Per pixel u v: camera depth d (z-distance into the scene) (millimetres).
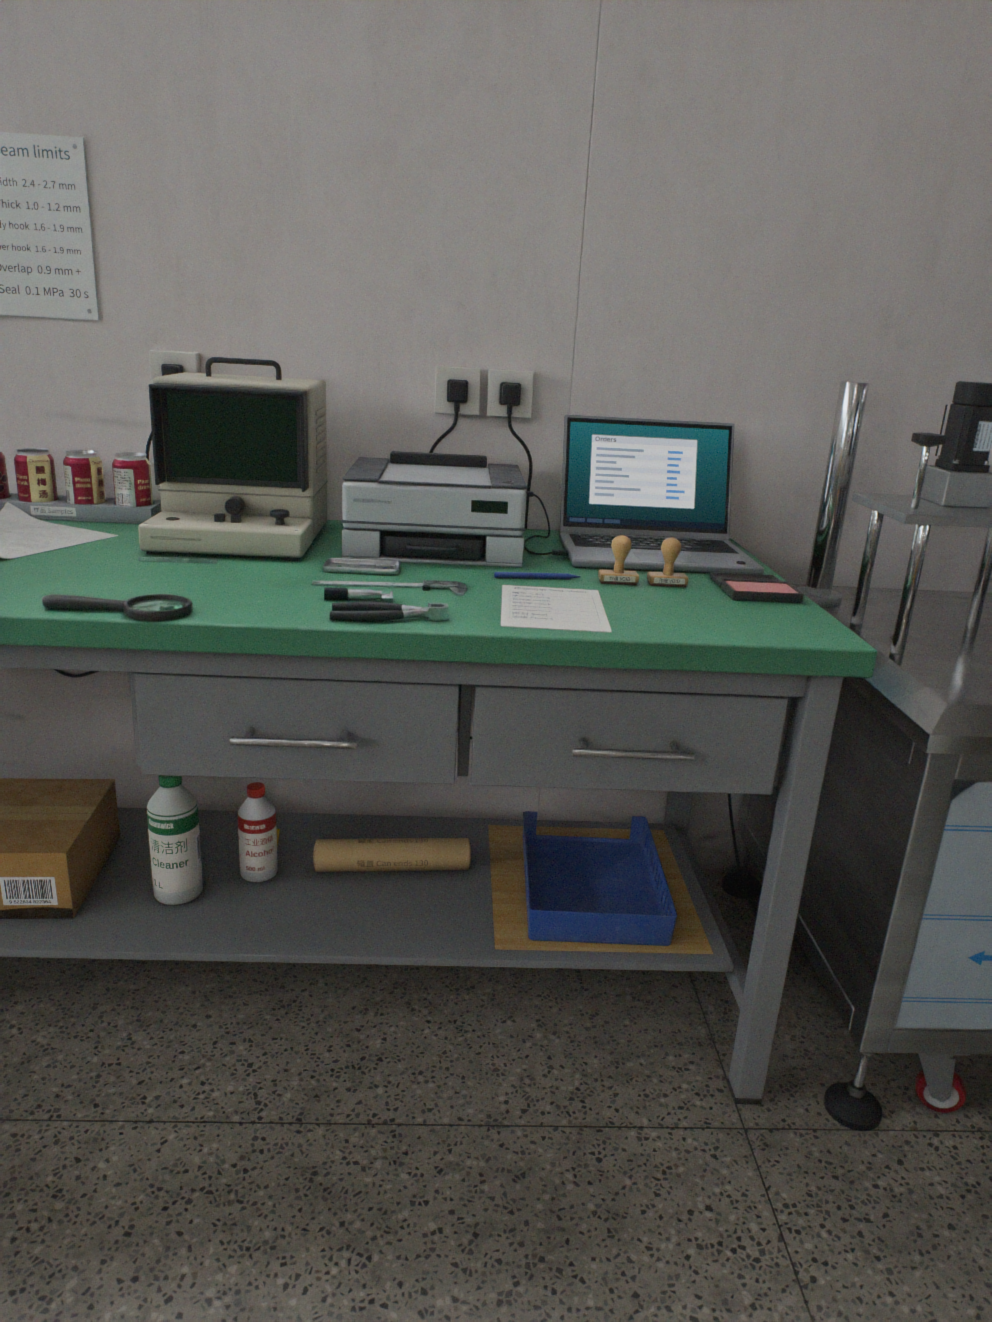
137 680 1235
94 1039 1561
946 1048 1443
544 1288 1196
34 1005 1630
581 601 1356
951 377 1799
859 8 1585
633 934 1582
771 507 1873
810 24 1590
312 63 1583
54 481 1705
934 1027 1431
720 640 1217
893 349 1778
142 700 1245
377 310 1720
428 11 1563
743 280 1726
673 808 1995
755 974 1426
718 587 1483
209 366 1578
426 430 1797
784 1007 1731
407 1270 1208
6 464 1789
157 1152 1358
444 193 1658
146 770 1280
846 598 1778
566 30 1580
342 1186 1321
